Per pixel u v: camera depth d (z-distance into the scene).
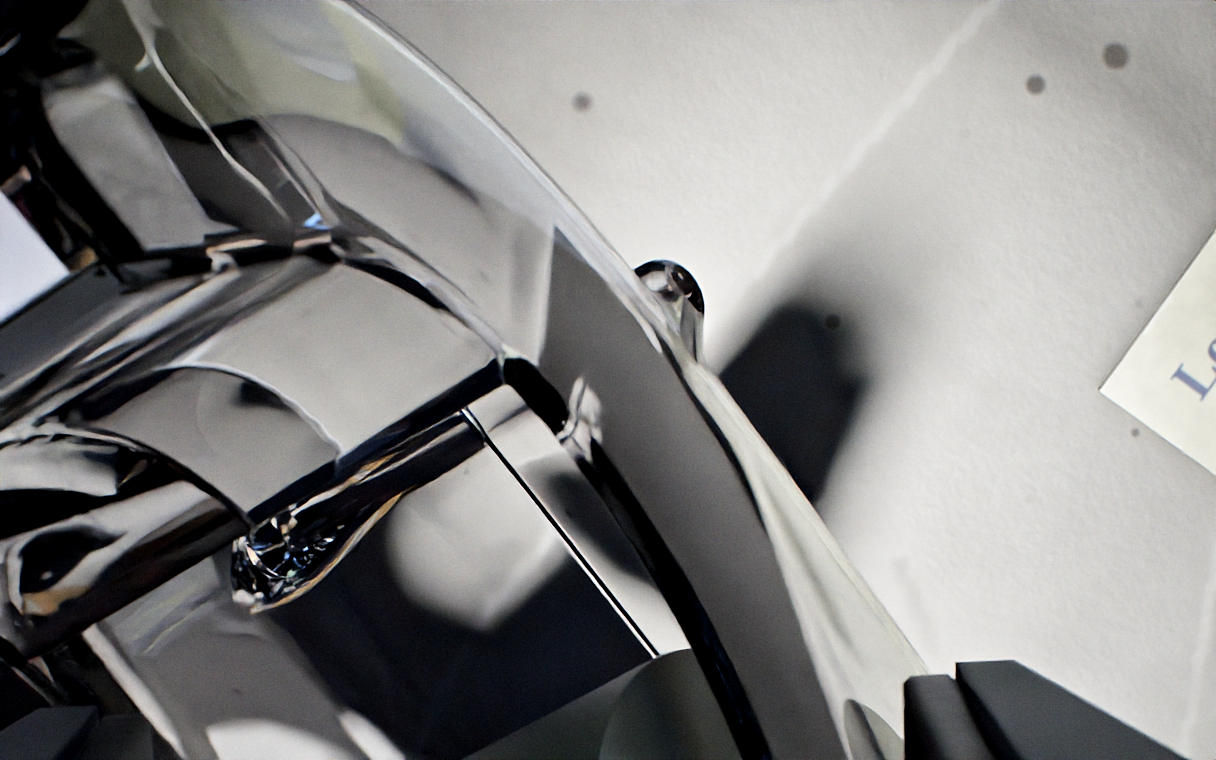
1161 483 0.349
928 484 0.350
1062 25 0.333
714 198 0.341
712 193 0.341
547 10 0.336
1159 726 0.357
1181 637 0.354
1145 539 0.351
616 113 0.339
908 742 0.105
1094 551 0.352
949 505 0.351
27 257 0.081
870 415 0.348
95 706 0.107
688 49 0.336
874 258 0.343
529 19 0.336
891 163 0.339
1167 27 0.333
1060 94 0.336
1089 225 0.340
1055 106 0.336
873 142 0.339
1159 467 0.348
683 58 0.337
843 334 0.345
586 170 0.341
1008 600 0.354
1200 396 0.344
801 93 0.337
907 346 0.345
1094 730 0.094
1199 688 0.356
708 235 0.343
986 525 0.351
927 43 0.335
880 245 0.342
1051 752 0.091
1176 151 0.337
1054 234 0.341
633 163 0.341
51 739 0.101
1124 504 0.350
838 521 0.352
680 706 0.113
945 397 0.347
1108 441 0.348
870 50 0.335
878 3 0.334
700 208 0.342
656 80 0.338
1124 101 0.336
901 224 0.341
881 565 0.353
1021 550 0.352
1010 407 0.347
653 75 0.337
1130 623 0.354
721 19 0.335
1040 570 0.353
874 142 0.339
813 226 0.342
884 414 0.348
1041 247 0.341
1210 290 0.340
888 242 0.342
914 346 0.345
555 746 0.107
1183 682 0.356
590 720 0.107
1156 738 0.358
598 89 0.338
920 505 0.351
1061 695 0.100
